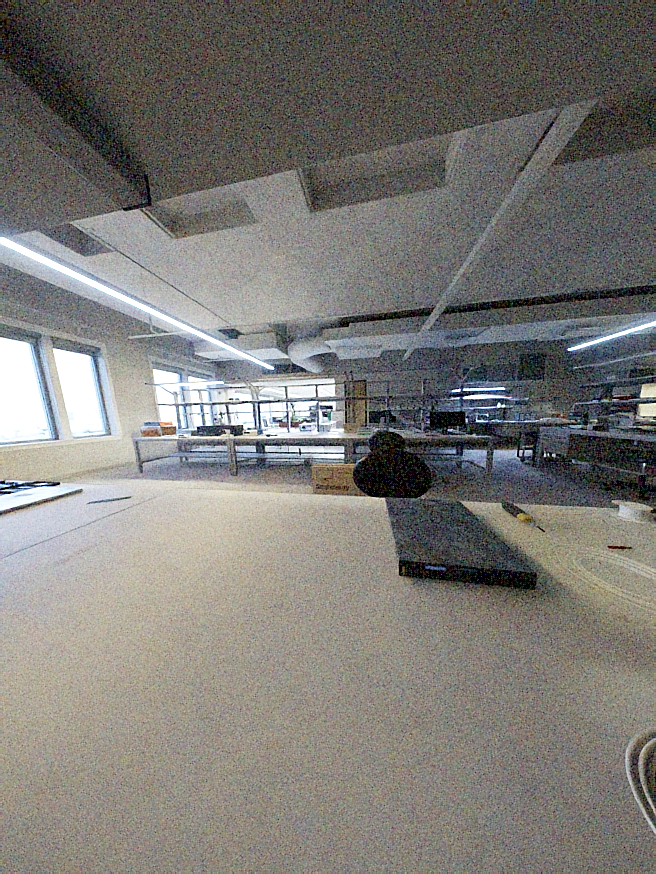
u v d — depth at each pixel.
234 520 0.674
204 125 0.192
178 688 0.259
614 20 0.145
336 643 0.306
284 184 1.681
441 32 0.148
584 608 0.351
